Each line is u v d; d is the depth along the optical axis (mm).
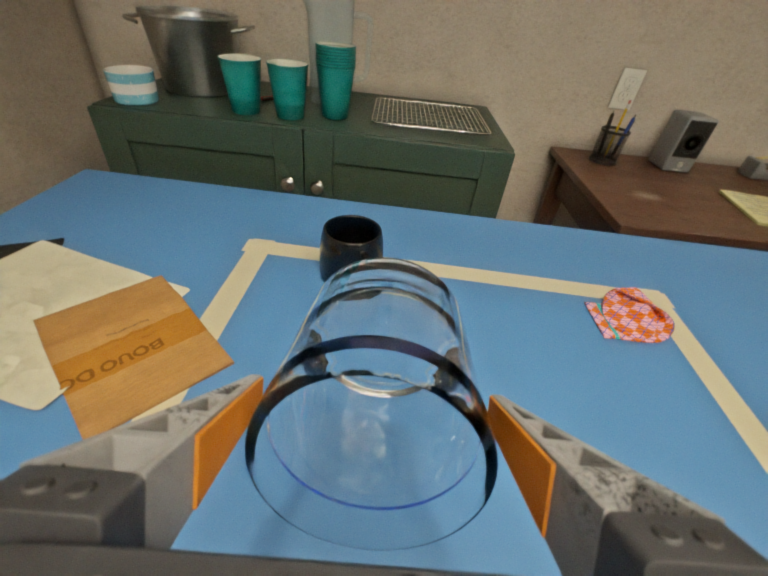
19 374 405
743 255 761
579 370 482
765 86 1168
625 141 1168
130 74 865
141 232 635
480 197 959
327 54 865
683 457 400
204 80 994
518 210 1467
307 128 899
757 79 1158
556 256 694
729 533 72
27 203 674
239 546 303
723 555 67
